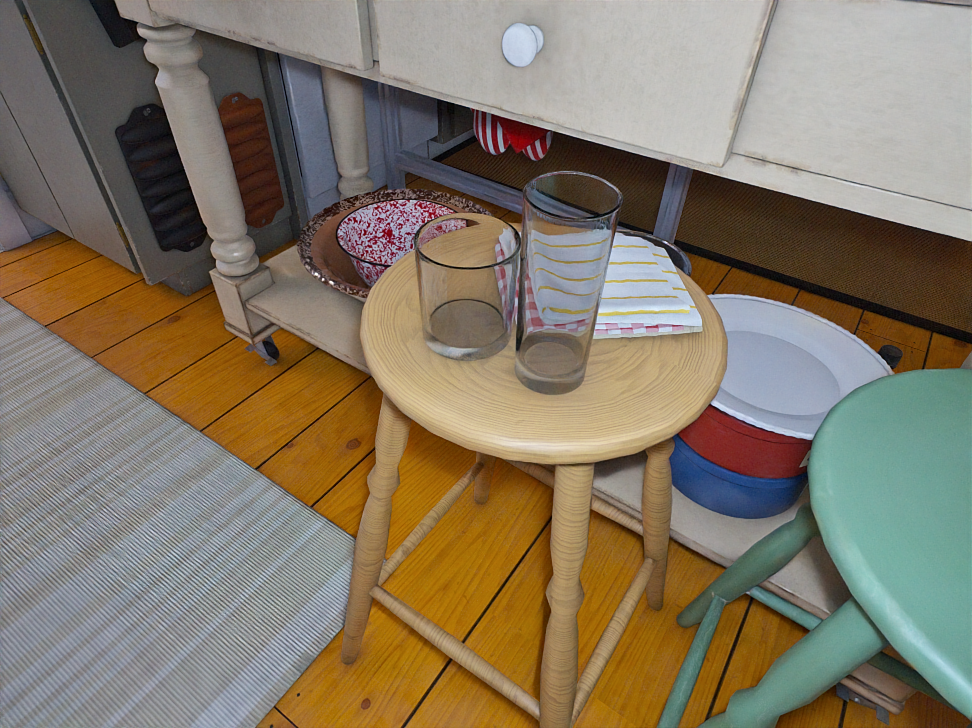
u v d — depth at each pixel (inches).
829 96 18.87
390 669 35.68
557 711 24.77
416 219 50.64
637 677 35.70
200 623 37.22
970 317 61.89
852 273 67.42
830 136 19.42
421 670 35.67
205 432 48.67
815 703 35.00
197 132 40.34
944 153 18.07
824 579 32.01
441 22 24.19
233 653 35.96
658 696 34.99
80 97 46.62
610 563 41.00
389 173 70.11
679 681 29.20
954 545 14.72
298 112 62.21
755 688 18.96
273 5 28.77
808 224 75.32
